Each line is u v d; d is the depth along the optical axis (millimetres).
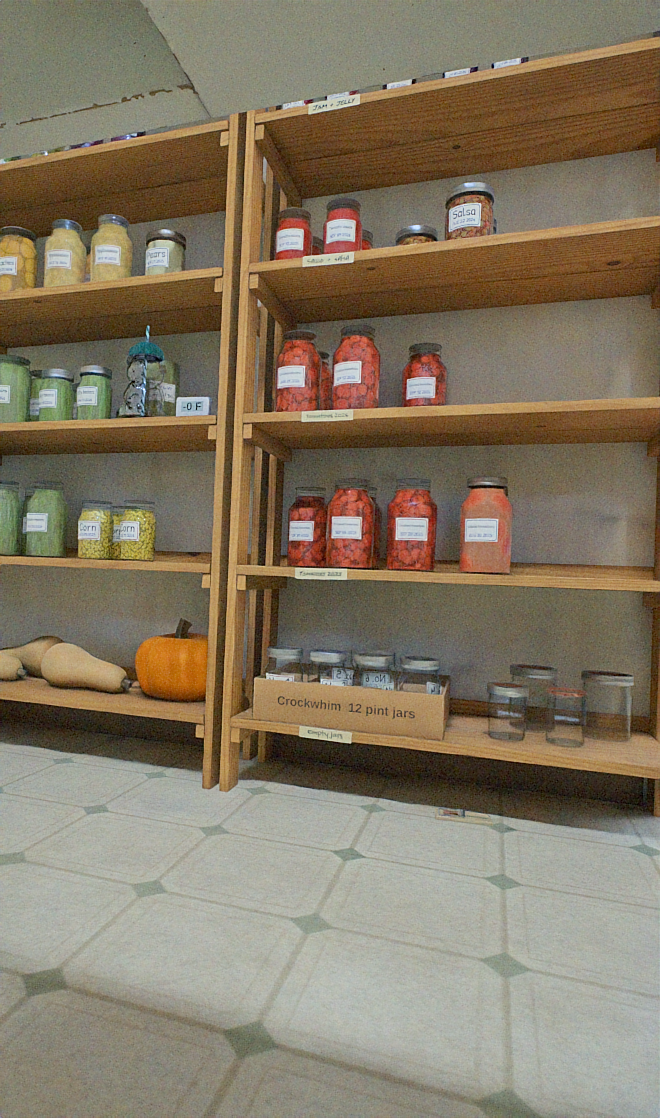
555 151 1414
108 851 1045
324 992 715
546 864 1062
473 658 1481
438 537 1513
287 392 1366
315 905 901
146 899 899
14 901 880
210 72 251
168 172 1547
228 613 1355
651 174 1396
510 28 225
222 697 1401
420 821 1227
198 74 252
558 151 1414
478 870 1030
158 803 1265
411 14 221
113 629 1775
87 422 1471
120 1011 671
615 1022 685
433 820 1235
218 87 258
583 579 1143
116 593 1776
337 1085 585
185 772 1464
